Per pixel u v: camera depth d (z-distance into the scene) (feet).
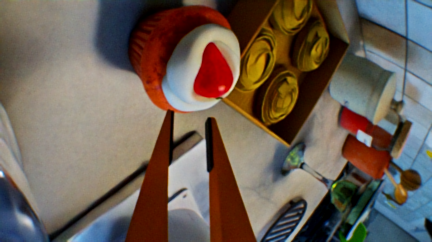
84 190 0.760
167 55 0.539
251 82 0.891
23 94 0.520
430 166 2.326
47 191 0.669
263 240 1.880
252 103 1.084
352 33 1.458
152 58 0.537
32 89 0.532
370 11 1.290
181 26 0.538
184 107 0.604
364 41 1.603
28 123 0.558
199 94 0.577
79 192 0.750
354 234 1.383
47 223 0.707
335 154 2.259
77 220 0.786
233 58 0.582
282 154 1.513
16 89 0.501
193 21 0.548
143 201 0.374
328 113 1.709
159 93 0.579
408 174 1.706
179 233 0.878
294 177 1.816
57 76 0.565
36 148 0.599
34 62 0.509
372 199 1.177
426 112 1.649
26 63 0.495
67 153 0.671
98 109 0.681
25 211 0.334
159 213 0.370
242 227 0.396
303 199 2.073
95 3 0.545
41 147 0.608
